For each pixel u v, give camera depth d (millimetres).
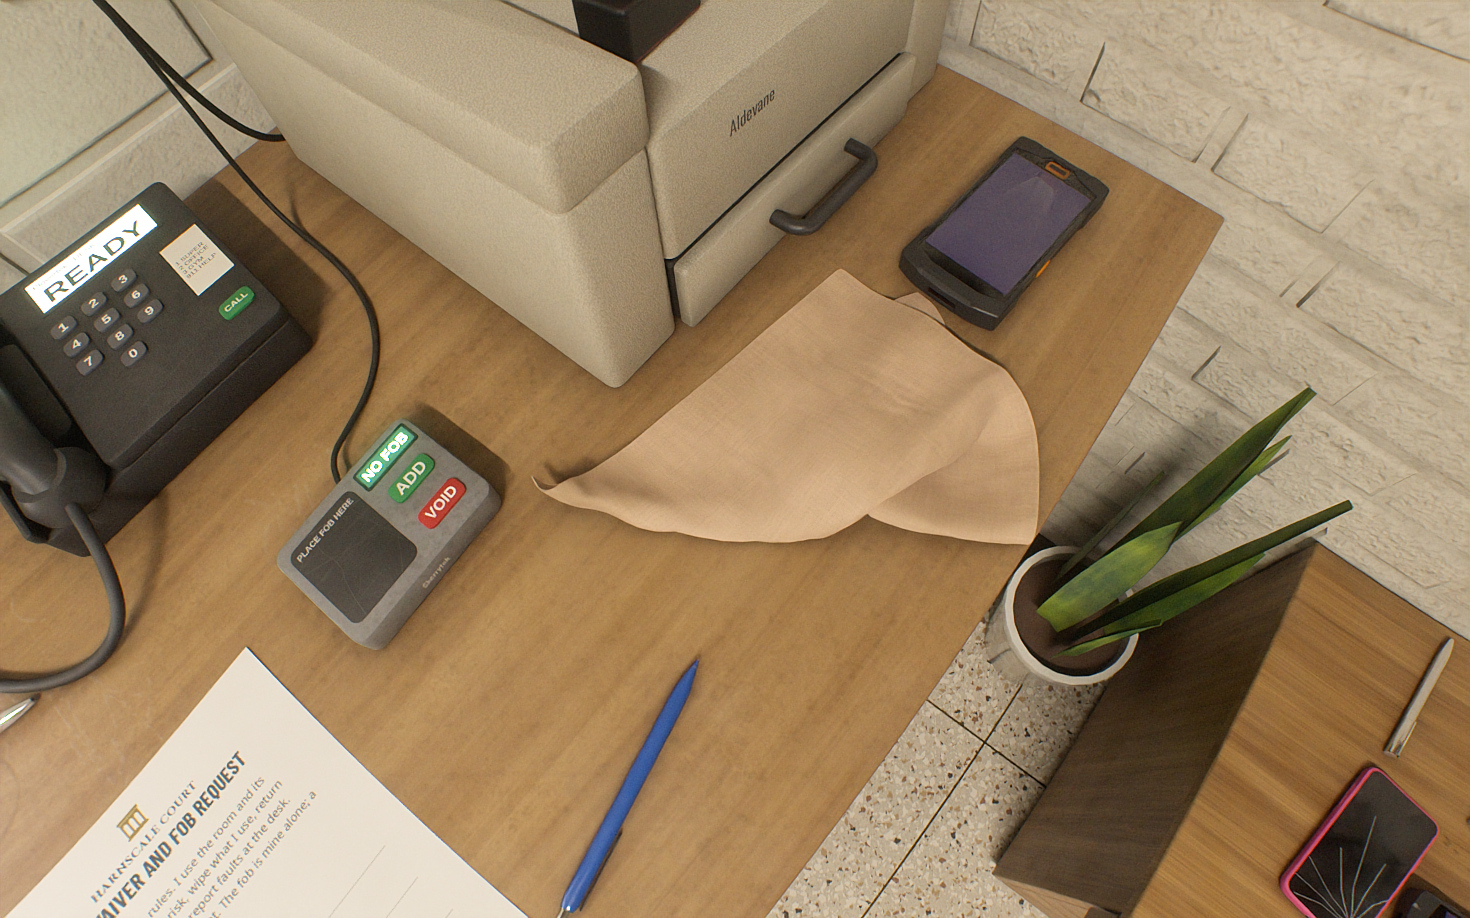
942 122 539
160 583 411
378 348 469
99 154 479
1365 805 589
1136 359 454
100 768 369
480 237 397
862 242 494
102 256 457
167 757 370
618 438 441
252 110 547
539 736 375
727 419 441
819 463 407
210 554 418
